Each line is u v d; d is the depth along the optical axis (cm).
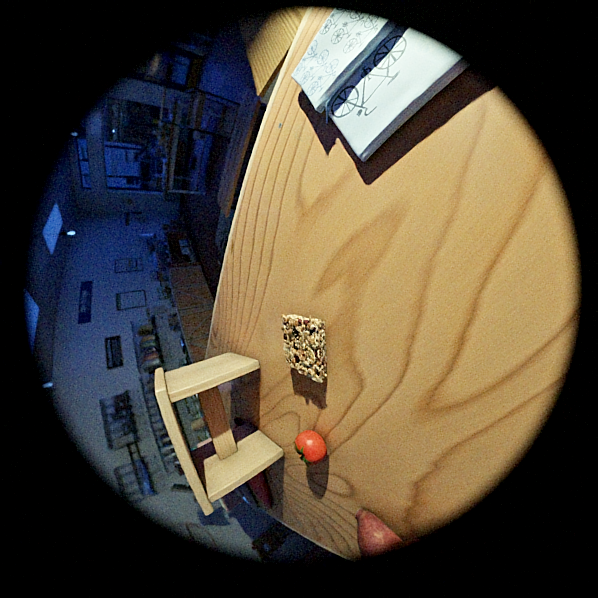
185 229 553.3
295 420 35.3
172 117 230.9
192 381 35.5
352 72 15.8
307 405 31.5
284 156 27.1
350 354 23.2
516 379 11.0
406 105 13.1
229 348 58.3
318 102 18.6
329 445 28.6
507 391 11.5
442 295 14.9
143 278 401.4
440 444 15.6
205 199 368.3
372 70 14.7
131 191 485.1
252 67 64.2
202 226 402.8
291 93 24.0
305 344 26.5
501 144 9.9
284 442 40.8
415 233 15.9
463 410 14.1
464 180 12.3
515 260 10.7
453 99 11.3
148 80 314.7
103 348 274.3
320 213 23.7
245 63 204.1
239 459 40.1
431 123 13.0
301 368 27.9
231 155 158.9
